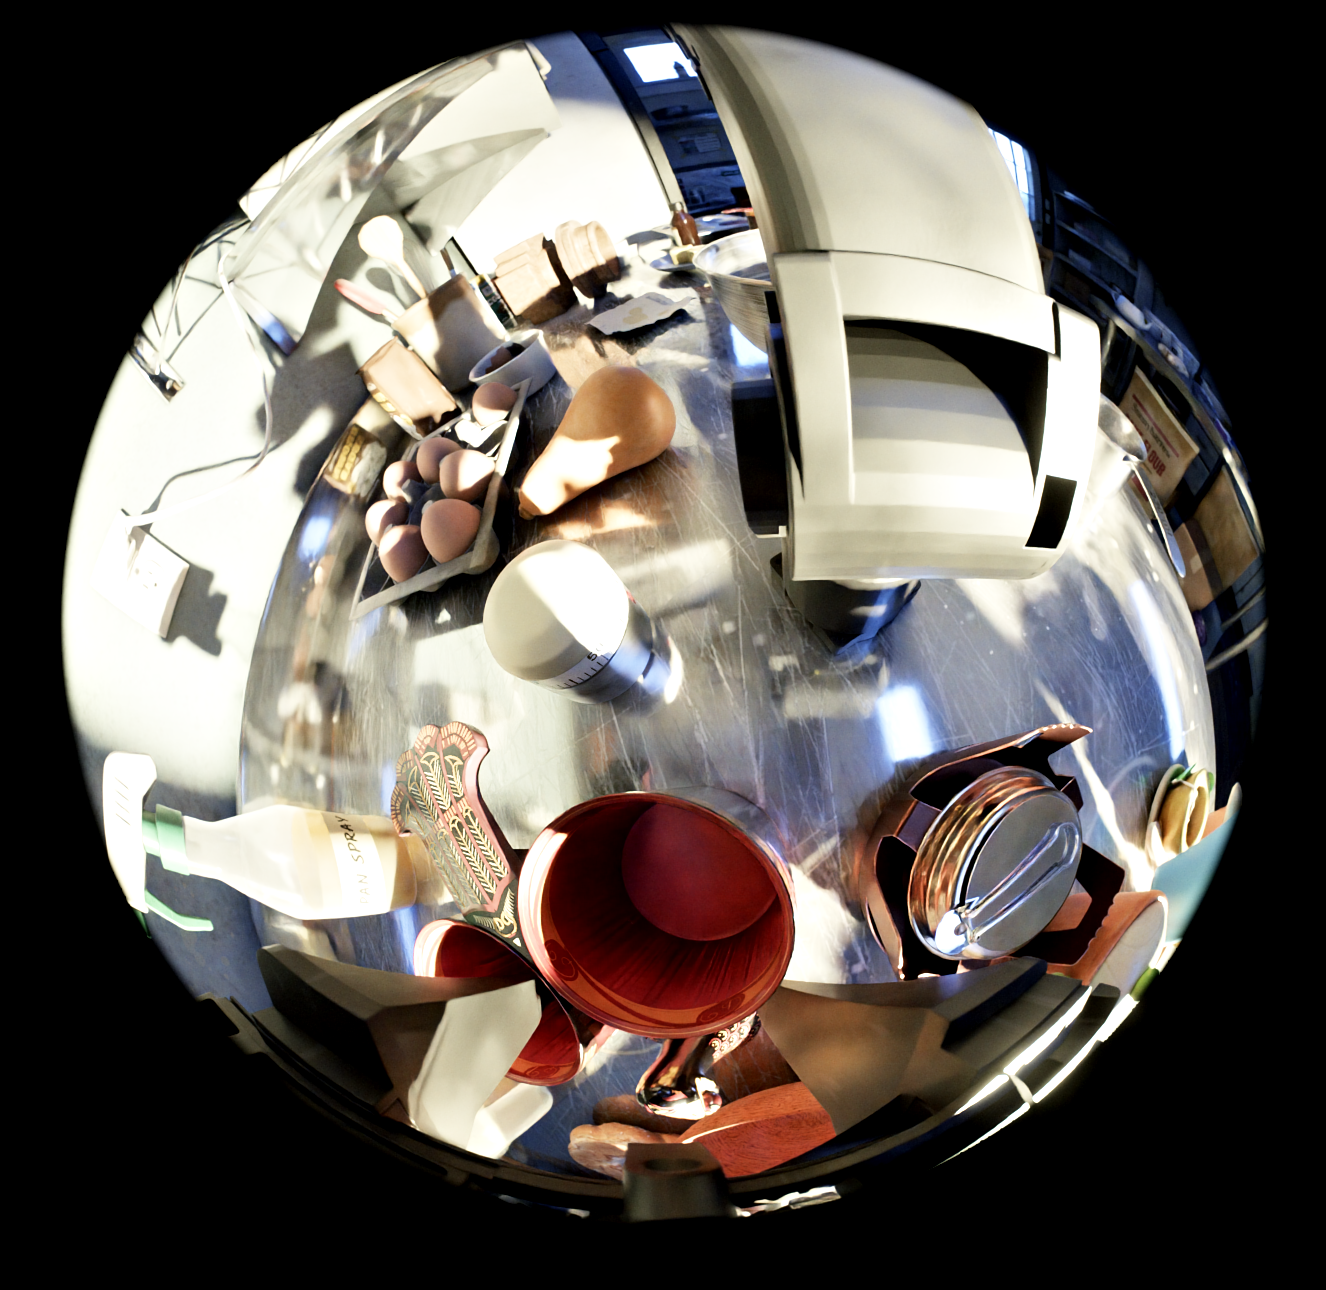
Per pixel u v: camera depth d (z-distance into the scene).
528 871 0.080
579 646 0.133
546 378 0.330
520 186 0.423
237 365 0.132
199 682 0.130
